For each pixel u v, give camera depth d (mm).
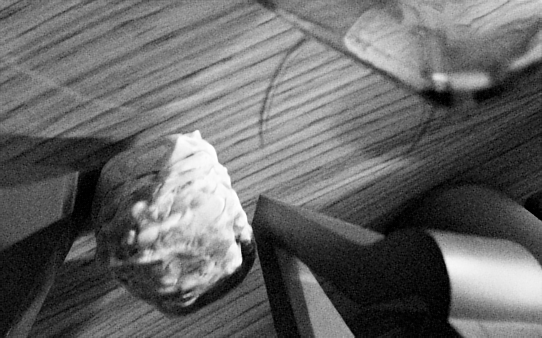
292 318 88
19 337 71
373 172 155
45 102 99
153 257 85
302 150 137
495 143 173
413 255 58
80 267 130
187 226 87
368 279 66
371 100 136
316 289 97
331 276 77
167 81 108
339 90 129
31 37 90
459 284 51
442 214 154
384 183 161
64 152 108
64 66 96
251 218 145
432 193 166
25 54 92
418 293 56
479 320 52
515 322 54
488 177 185
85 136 108
